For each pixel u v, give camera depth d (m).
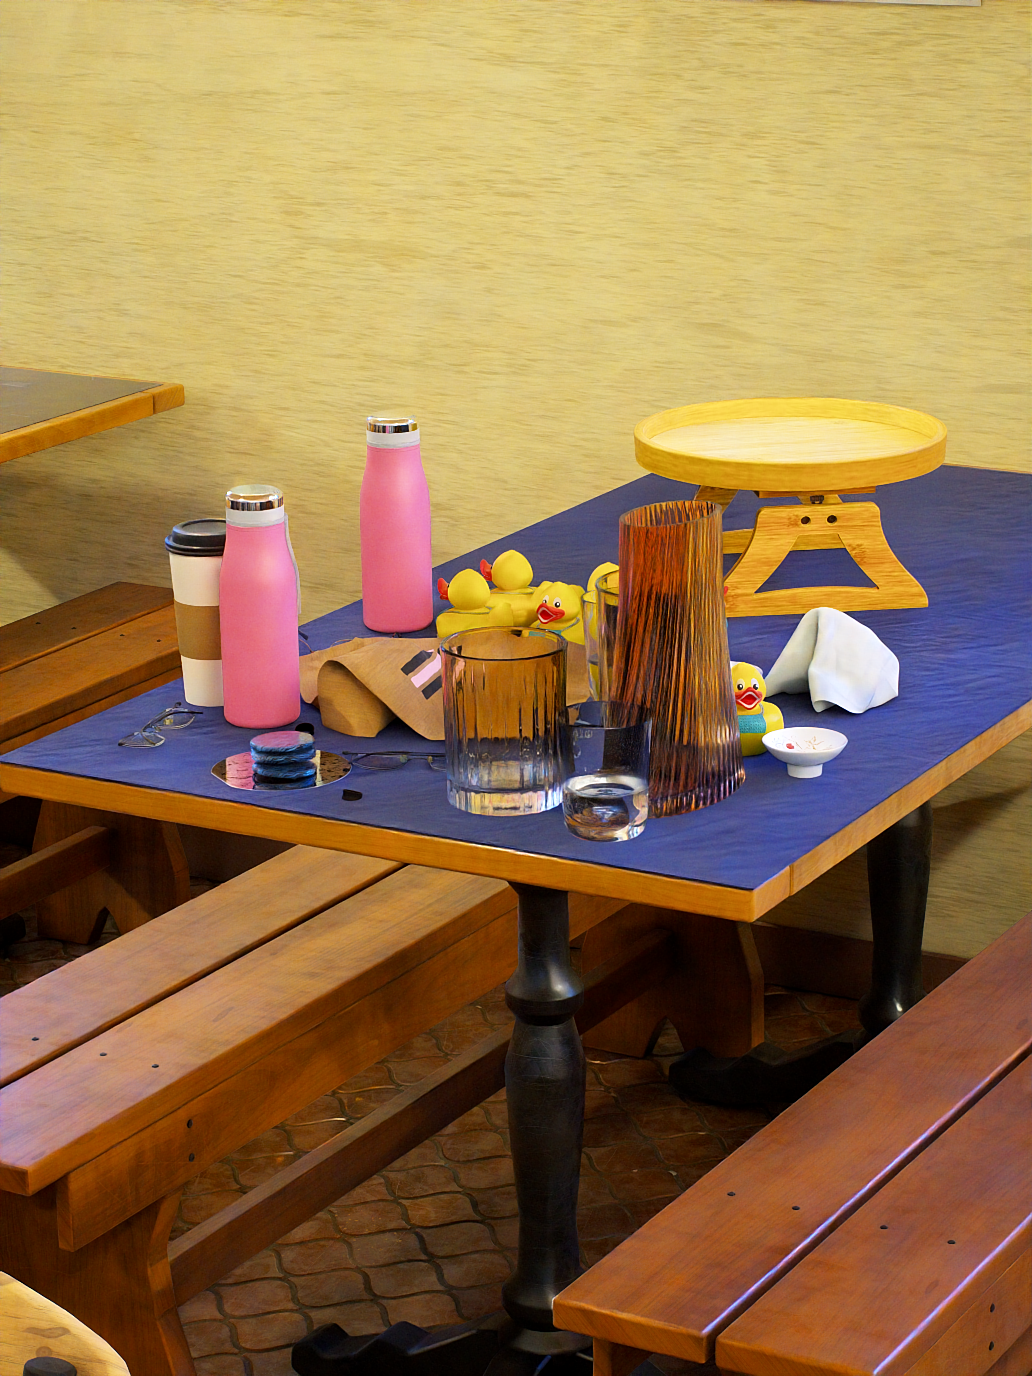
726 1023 4.324
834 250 4.329
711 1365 3.612
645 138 4.422
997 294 4.234
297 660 3.241
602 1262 2.821
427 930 3.568
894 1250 2.834
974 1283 2.790
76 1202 3.091
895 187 4.266
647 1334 2.725
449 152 4.573
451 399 4.668
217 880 5.075
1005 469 4.223
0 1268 3.380
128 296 4.895
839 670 3.268
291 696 3.237
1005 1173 2.974
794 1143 3.041
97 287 4.919
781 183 4.342
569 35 4.440
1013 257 4.212
